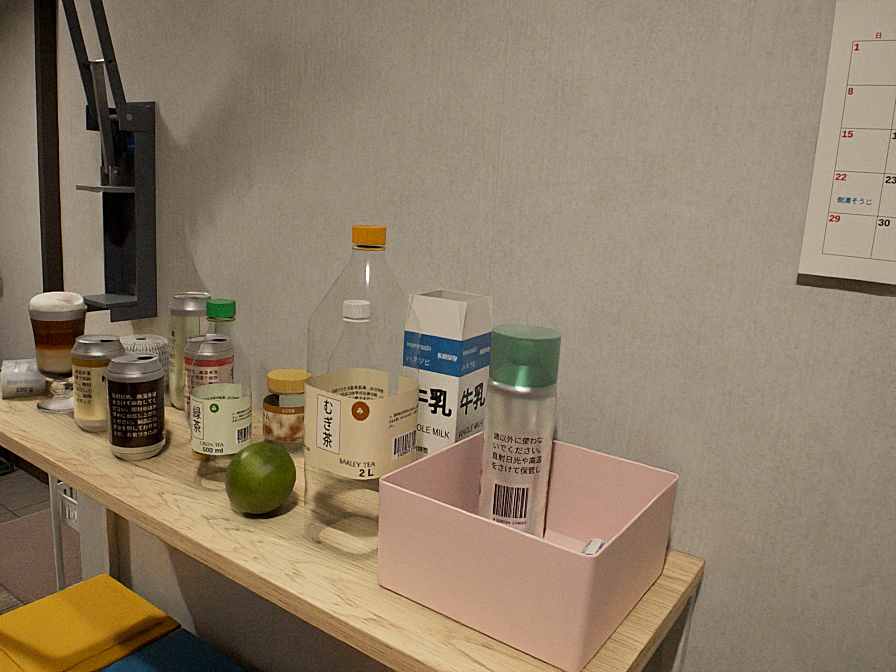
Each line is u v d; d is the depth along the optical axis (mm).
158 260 1172
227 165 1041
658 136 677
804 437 636
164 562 1288
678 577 665
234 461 717
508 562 535
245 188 1025
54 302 957
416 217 855
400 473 628
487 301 769
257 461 709
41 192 2468
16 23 2443
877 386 597
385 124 864
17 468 2874
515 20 746
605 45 695
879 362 594
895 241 568
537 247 767
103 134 1110
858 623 628
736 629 694
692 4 642
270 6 950
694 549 709
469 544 554
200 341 960
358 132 890
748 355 656
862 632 627
